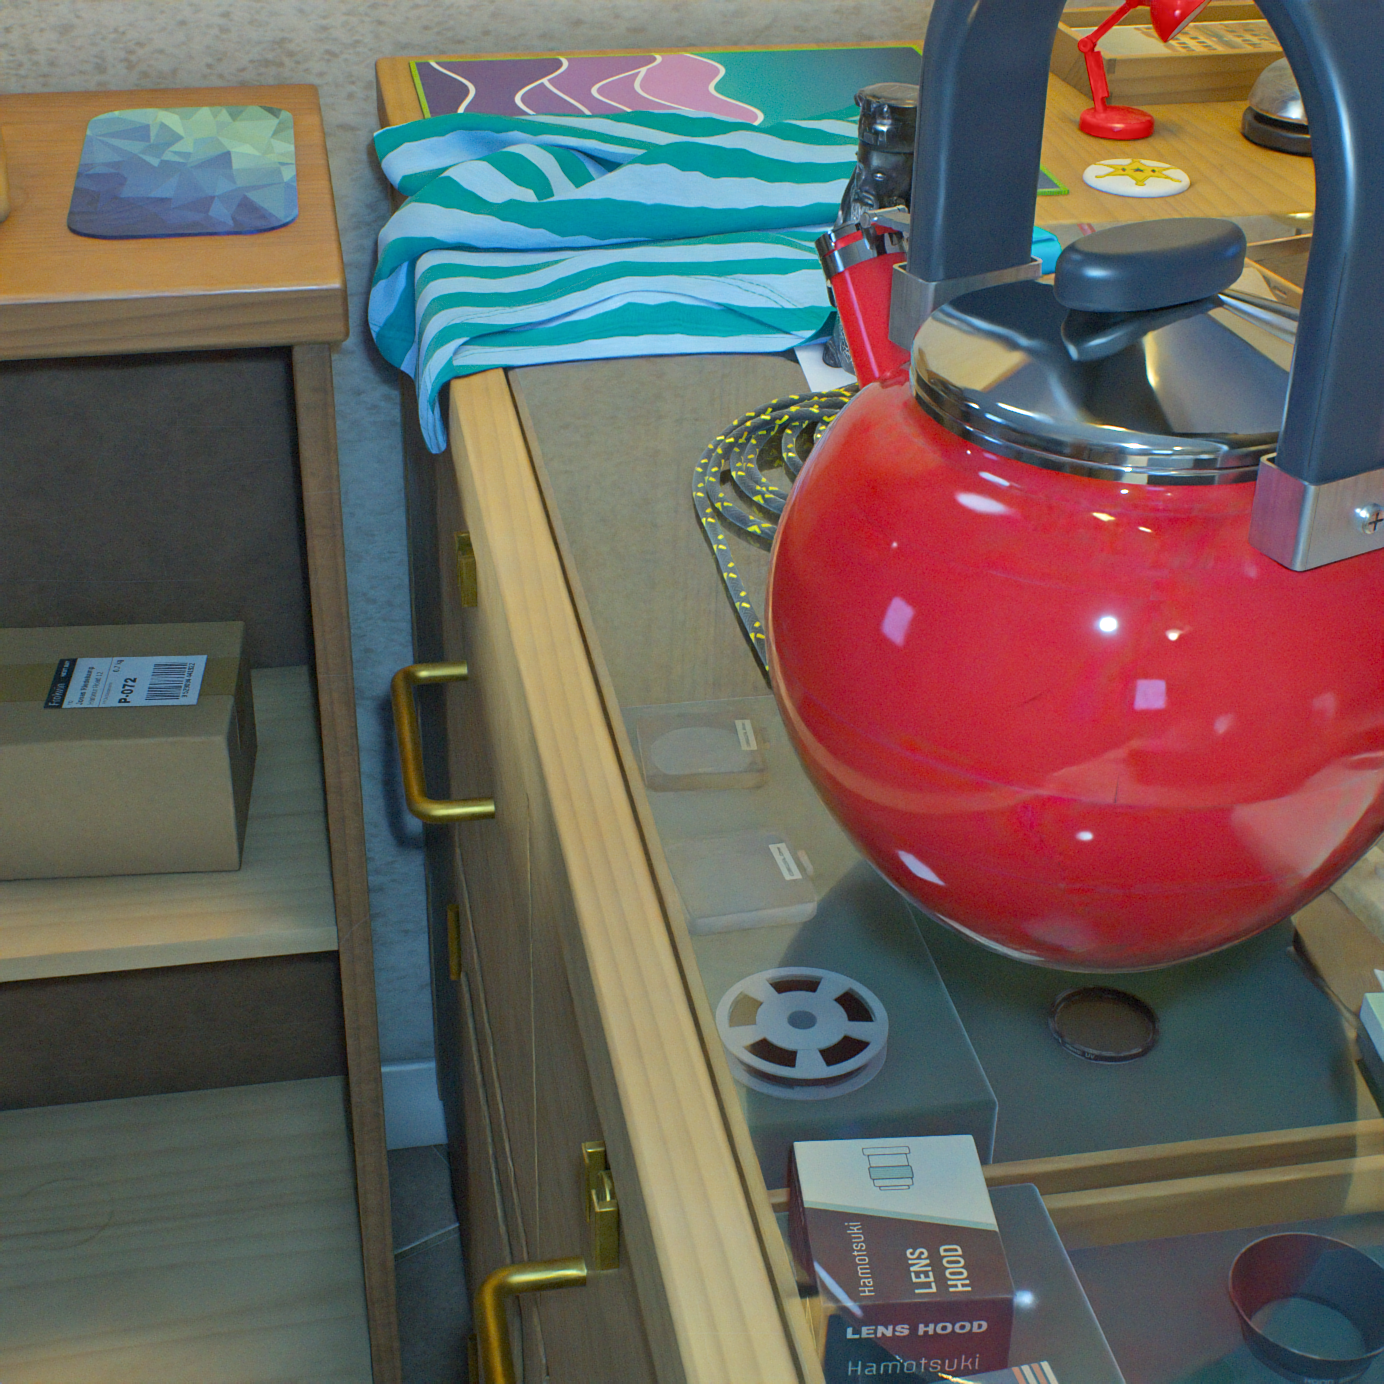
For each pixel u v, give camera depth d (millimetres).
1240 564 508
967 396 531
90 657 1425
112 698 1379
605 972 594
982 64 573
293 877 1391
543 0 1427
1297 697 512
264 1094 1797
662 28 1450
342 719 1253
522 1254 993
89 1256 1639
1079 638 508
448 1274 1752
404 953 1786
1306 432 488
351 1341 1572
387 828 1723
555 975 736
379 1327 1494
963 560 520
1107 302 531
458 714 1143
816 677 554
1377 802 540
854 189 918
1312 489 489
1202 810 518
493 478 862
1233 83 1339
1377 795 538
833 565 547
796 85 1349
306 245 1152
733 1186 524
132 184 1227
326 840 1427
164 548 1556
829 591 548
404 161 1155
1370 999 577
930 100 577
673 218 1091
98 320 1096
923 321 573
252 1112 1778
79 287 1093
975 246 600
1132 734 510
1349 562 517
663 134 1188
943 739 527
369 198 1471
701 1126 542
